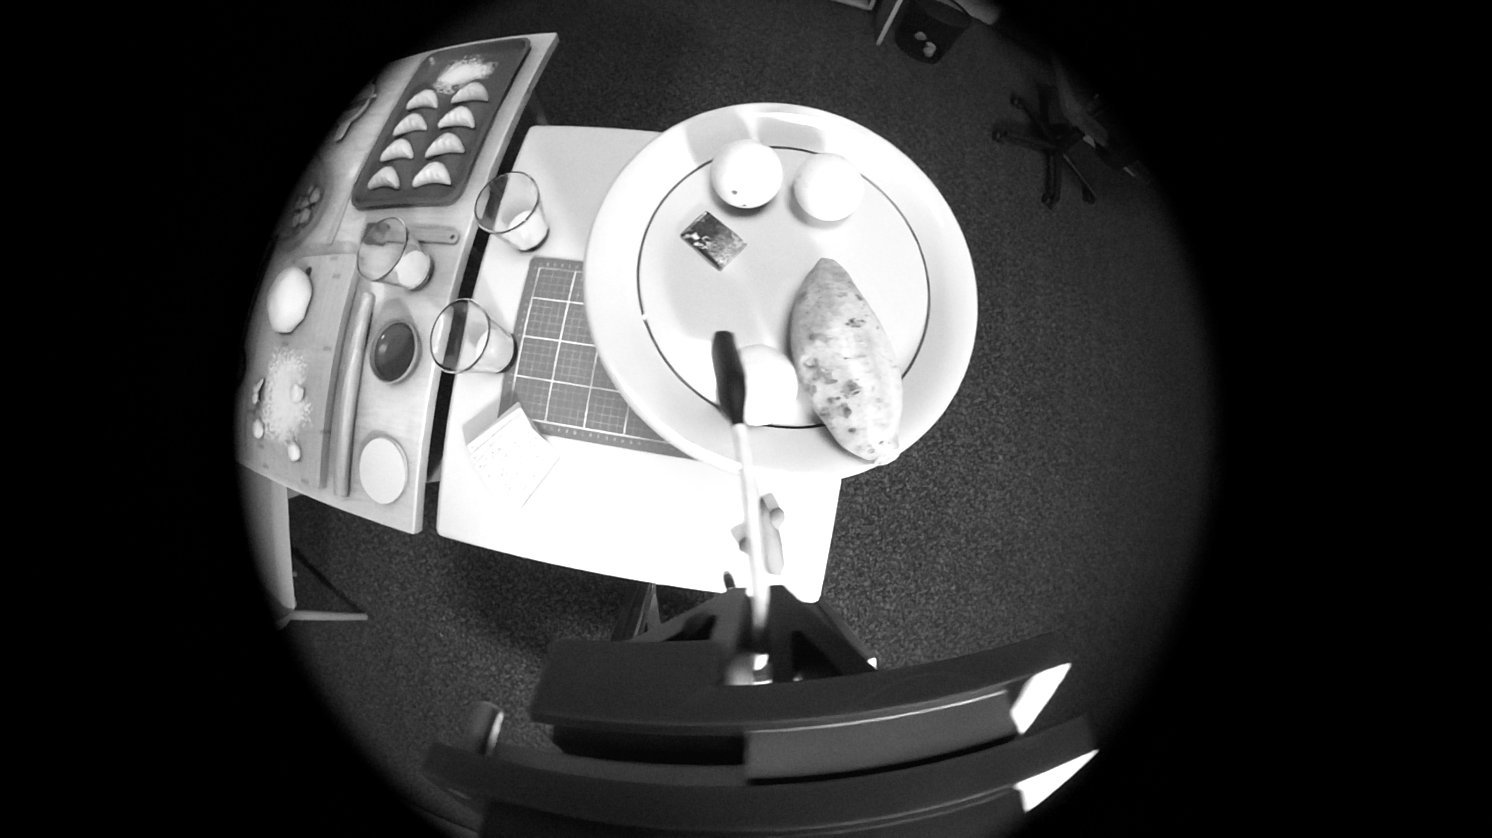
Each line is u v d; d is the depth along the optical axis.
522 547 0.544
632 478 0.559
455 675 1.194
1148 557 1.436
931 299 0.283
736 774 0.058
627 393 0.252
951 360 0.271
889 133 1.370
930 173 1.377
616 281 0.258
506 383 0.545
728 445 0.258
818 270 0.245
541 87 1.270
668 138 0.258
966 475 1.351
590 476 0.554
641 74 1.302
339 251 0.506
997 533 1.357
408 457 0.513
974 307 0.272
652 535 0.559
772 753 0.056
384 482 0.501
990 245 1.388
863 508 1.319
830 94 1.357
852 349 0.227
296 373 0.476
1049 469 1.383
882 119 1.370
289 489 0.804
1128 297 1.456
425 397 0.518
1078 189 1.452
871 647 1.310
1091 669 1.395
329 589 1.154
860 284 0.280
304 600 1.136
